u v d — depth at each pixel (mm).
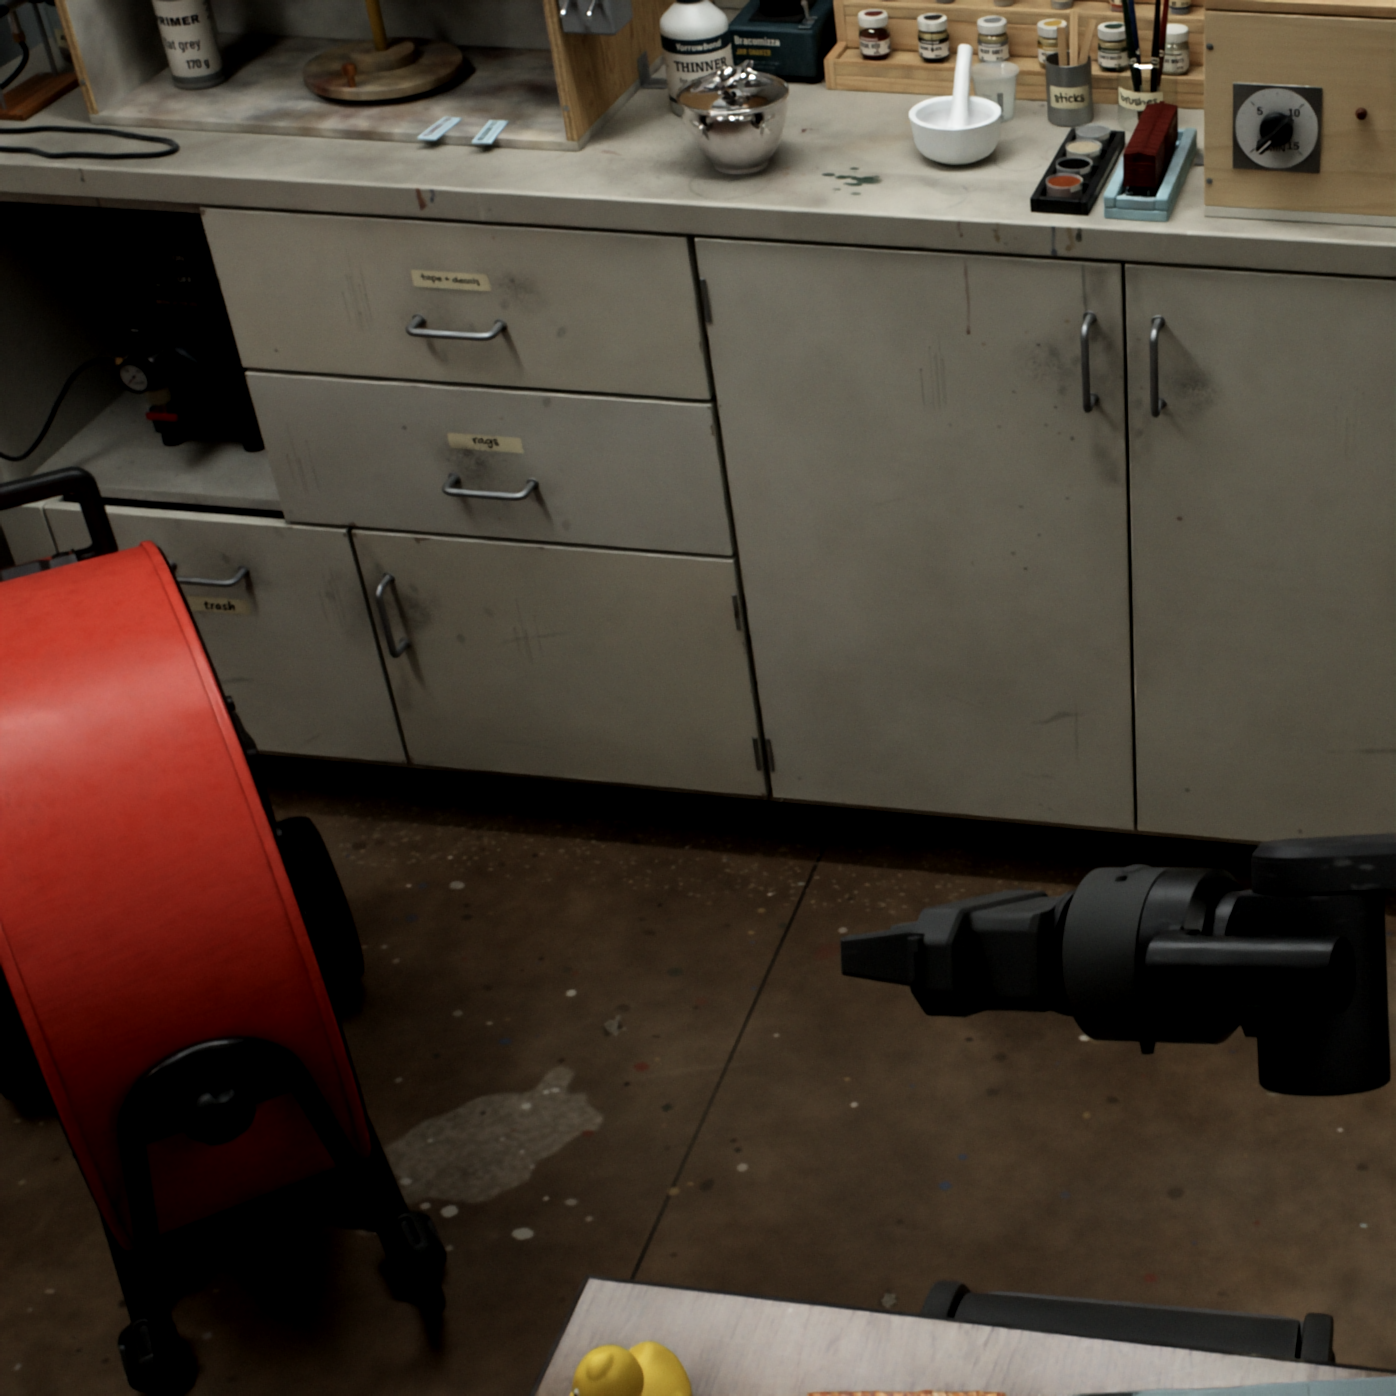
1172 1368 1361
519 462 2612
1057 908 1145
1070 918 1122
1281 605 2574
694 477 2588
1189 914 1098
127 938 1914
